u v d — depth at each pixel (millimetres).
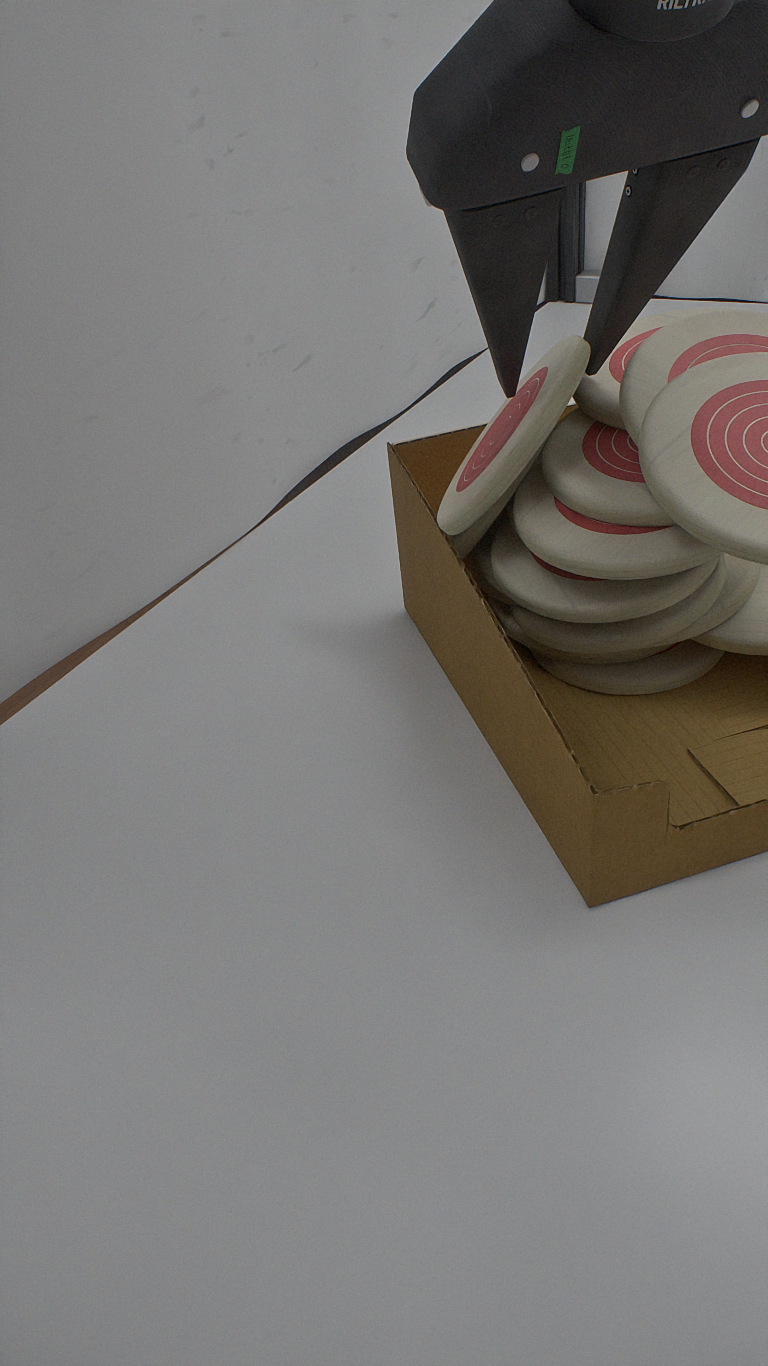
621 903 367
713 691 450
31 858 421
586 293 982
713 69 277
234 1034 339
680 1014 327
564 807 363
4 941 384
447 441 498
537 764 383
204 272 564
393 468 491
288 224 633
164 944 375
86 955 374
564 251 975
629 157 298
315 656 524
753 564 434
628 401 375
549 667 473
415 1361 253
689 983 336
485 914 370
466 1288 266
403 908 376
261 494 660
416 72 716
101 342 510
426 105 282
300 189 636
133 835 426
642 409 372
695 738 426
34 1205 298
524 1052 321
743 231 910
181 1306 270
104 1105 322
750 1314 254
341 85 639
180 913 386
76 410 507
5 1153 312
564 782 356
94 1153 309
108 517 545
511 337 376
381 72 673
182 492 590
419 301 791
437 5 717
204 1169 301
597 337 401
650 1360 248
